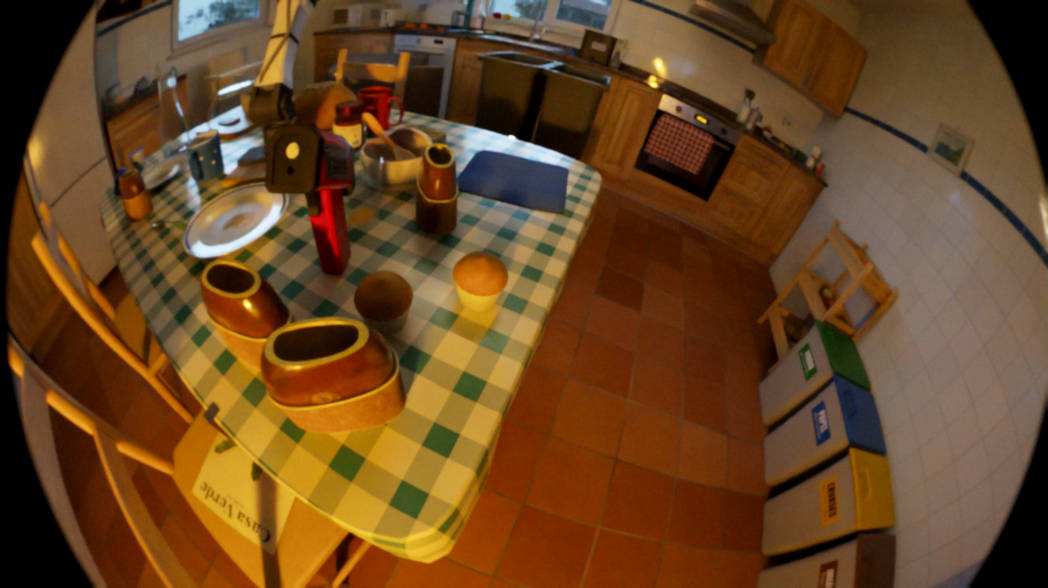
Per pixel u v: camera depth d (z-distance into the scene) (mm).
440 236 442
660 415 1177
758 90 1897
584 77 1478
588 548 790
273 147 200
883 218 1053
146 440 510
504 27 2245
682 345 1467
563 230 516
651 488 960
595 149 2250
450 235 447
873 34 877
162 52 722
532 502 871
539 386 1167
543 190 583
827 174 1662
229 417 204
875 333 996
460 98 2269
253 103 373
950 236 549
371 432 246
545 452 997
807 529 641
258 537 299
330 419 216
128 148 683
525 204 541
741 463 1068
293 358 217
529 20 2214
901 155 878
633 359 1346
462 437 265
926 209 711
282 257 349
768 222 2067
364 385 212
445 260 411
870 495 472
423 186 407
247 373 239
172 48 803
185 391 717
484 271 334
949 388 448
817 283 1350
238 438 196
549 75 1139
